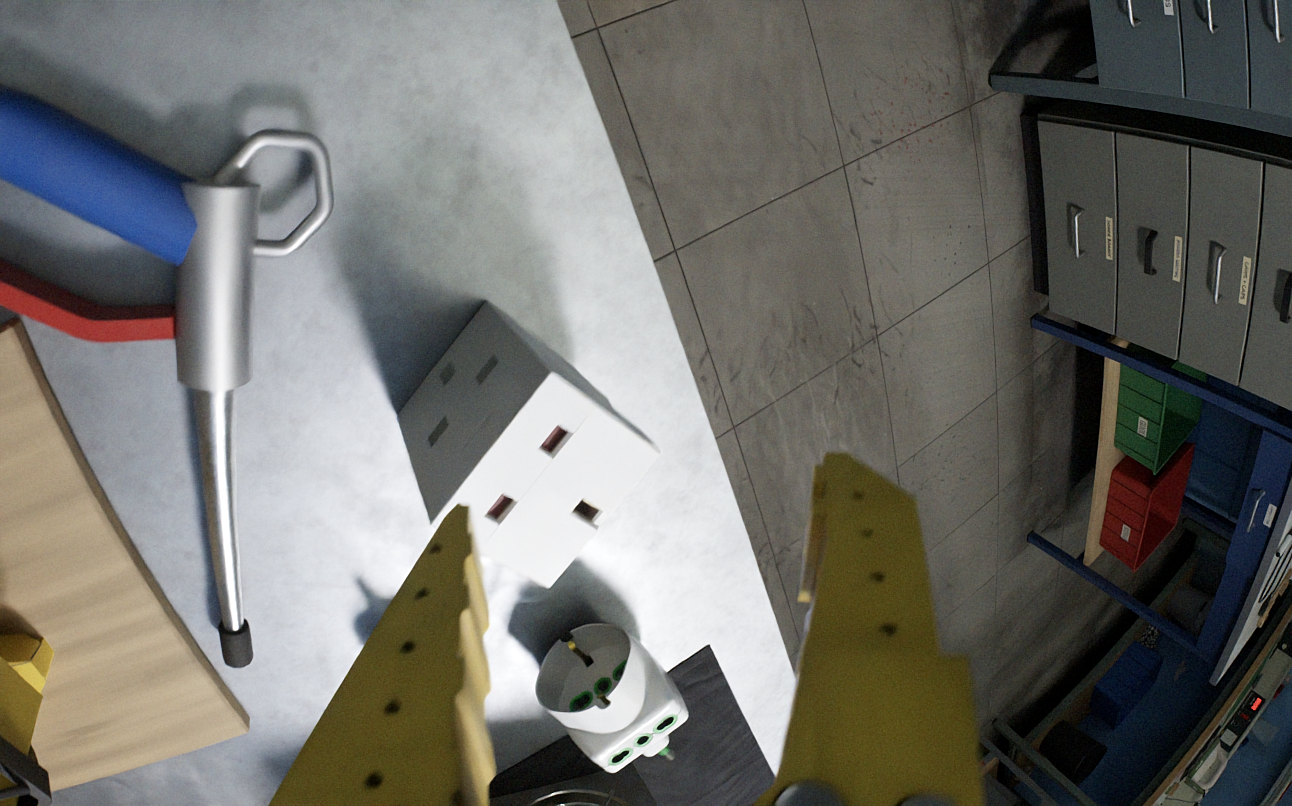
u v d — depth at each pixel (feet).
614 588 0.947
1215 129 3.469
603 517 0.620
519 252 0.717
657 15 3.393
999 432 6.175
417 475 0.604
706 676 1.109
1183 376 4.475
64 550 0.569
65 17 0.437
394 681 0.247
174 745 0.700
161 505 0.636
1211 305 3.853
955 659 0.202
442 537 0.334
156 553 0.649
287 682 0.777
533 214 0.708
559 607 0.918
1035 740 9.276
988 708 8.969
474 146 0.655
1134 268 4.360
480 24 0.611
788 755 0.178
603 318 0.788
